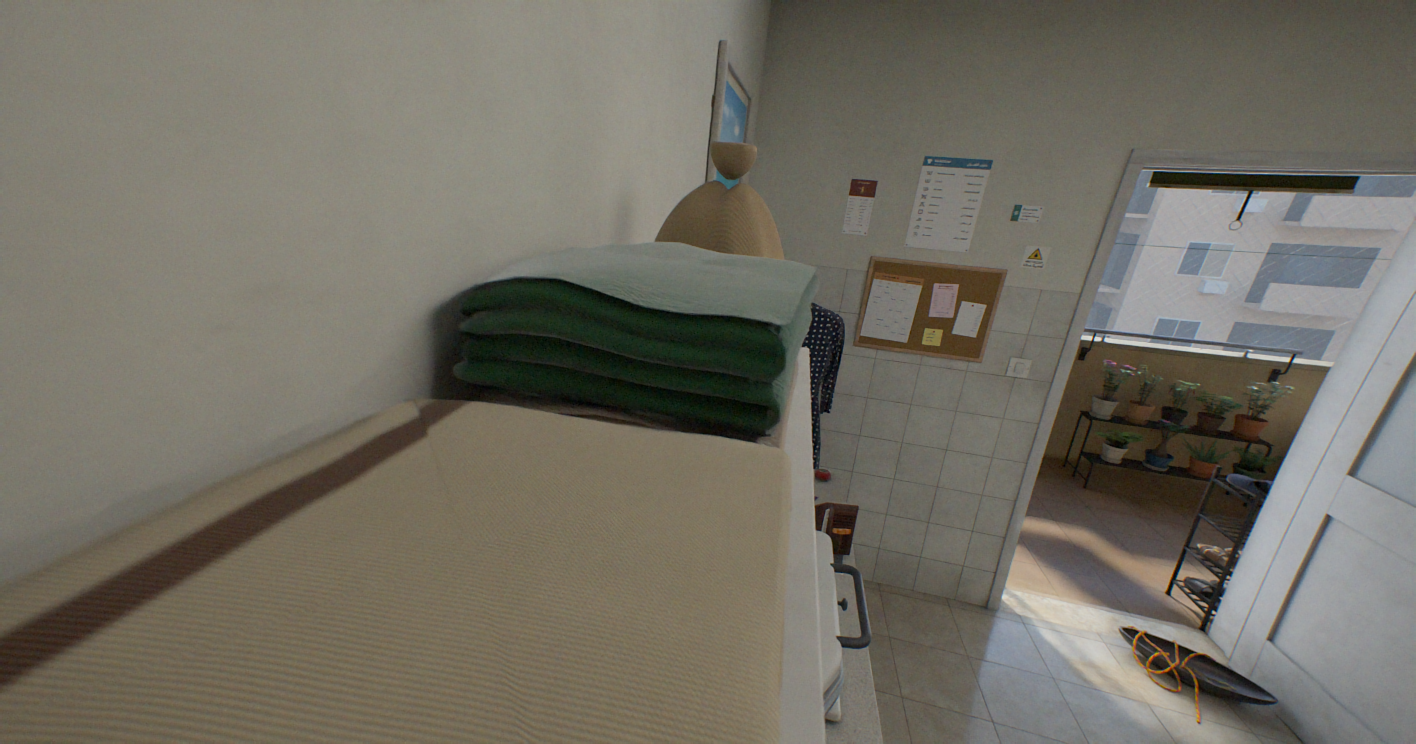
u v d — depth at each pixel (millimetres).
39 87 221
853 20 2466
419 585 205
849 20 2468
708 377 403
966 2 2388
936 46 2442
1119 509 4284
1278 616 2742
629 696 170
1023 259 2601
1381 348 2536
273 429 323
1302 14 2259
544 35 557
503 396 453
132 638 180
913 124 2529
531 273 425
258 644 179
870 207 2643
